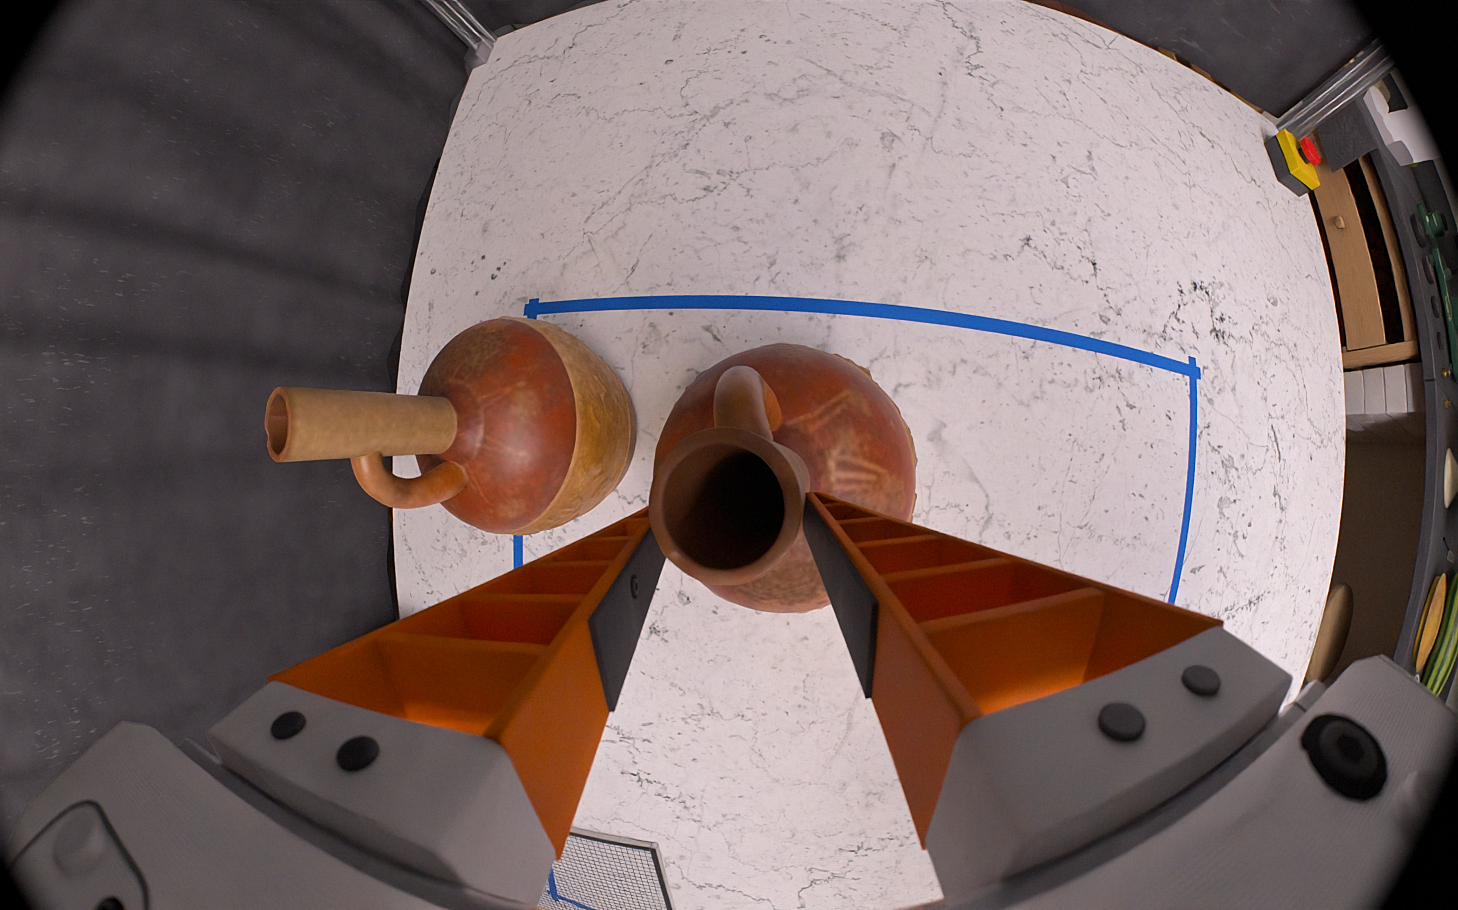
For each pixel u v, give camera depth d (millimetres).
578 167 395
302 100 233
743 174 357
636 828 421
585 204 395
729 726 387
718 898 404
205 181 171
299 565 352
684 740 399
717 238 367
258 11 118
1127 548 290
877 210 332
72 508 99
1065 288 295
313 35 195
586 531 409
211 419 247
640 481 394
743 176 357
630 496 397
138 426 169
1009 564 56
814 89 334
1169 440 273
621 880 431
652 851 407
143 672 152
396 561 480
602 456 299
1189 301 253
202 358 224
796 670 370
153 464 187
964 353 324
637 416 392
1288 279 190
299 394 139
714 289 370
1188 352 260
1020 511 318
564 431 263
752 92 349
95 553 120
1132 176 257
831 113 333
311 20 183
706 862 403
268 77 180
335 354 391
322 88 246
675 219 374
